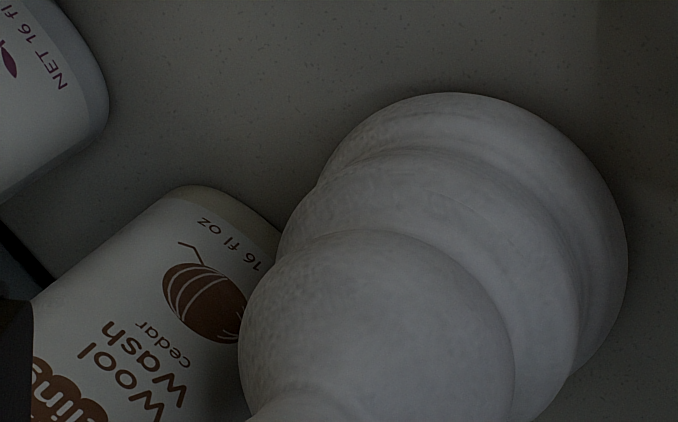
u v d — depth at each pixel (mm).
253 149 415
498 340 314
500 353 313
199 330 373
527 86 369
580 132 368
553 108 369
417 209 333
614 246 358
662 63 351
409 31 377
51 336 347
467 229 330
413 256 313
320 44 390
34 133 392
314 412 291
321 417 290
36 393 331
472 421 310
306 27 390
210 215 409
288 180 415
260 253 408
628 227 374
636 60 353
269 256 410
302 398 296
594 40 356
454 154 347
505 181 341
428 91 382
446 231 330
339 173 348
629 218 373
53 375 337
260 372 314
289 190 416
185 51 410
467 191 331
